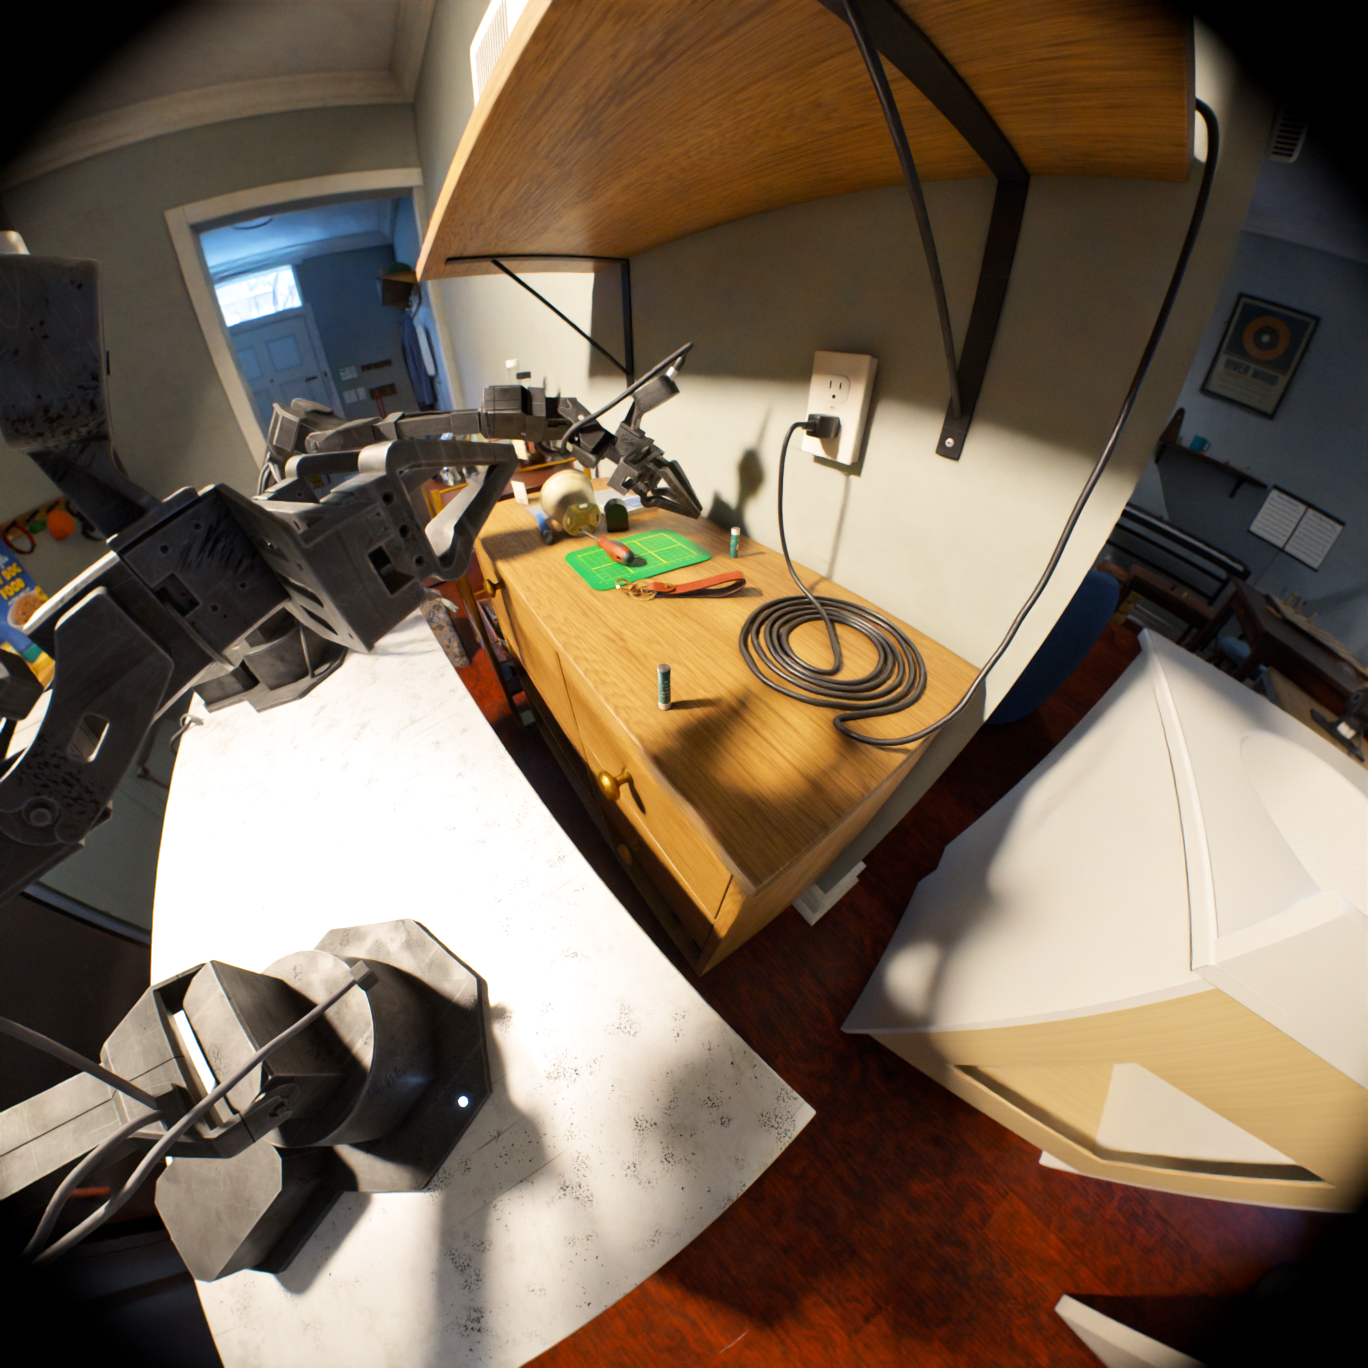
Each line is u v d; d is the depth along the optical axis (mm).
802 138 150
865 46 57
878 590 437
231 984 131
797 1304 315
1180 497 1435
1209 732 257
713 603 440
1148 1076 353
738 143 165
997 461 266
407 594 100
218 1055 101
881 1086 602
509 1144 176
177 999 114
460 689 489
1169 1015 154
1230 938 120
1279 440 828
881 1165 488
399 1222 127
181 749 402
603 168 200
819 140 150
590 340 541
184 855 292
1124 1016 187
